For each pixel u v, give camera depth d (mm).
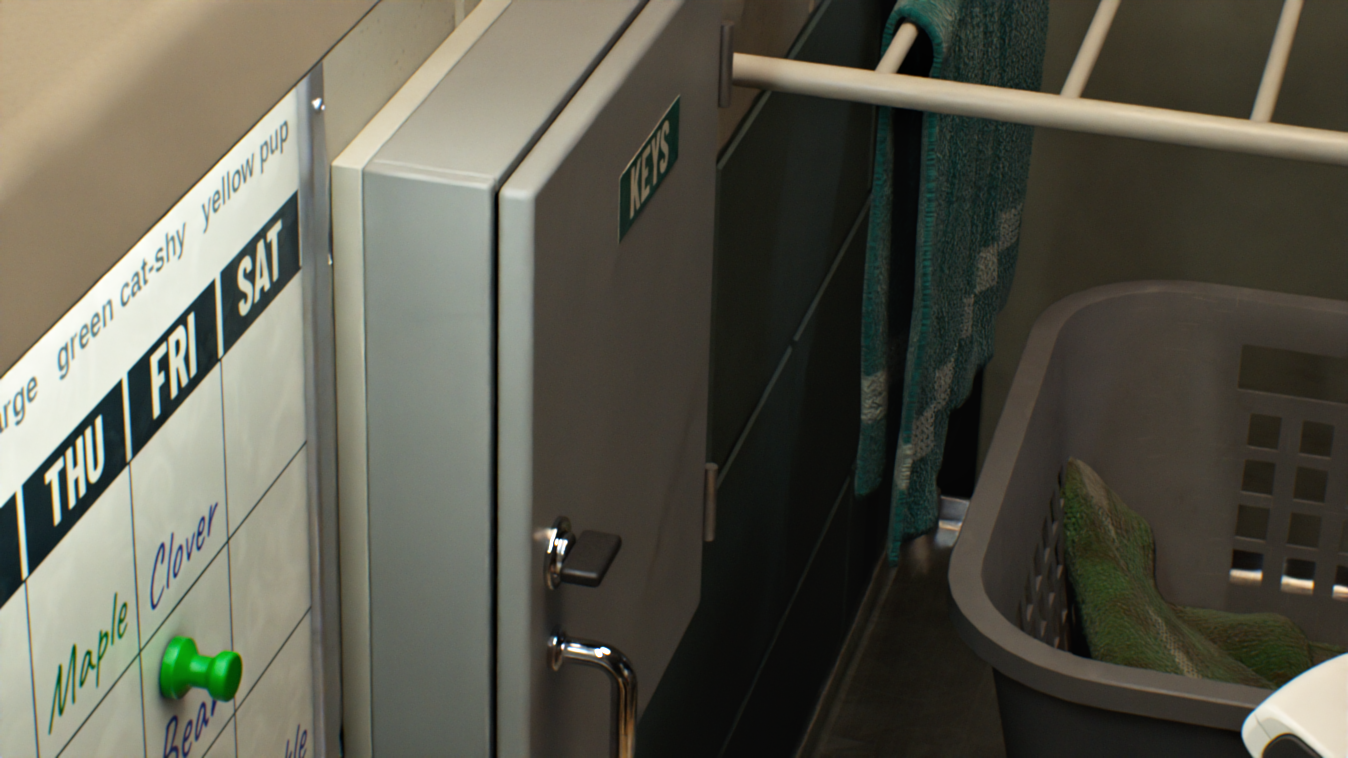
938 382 1755
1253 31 2285
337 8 821
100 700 1001
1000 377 2459
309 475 1160
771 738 2232
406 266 1188
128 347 982
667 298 1392
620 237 1294
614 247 1289
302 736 1197
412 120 1215
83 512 967
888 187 1637
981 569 1765
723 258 1858
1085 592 2000
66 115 695
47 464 936
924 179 1616
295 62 795
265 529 1125
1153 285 2088
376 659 1270
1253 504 2109
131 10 743
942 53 1585
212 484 1068
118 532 996
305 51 801
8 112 688
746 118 1875
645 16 1320
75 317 940
